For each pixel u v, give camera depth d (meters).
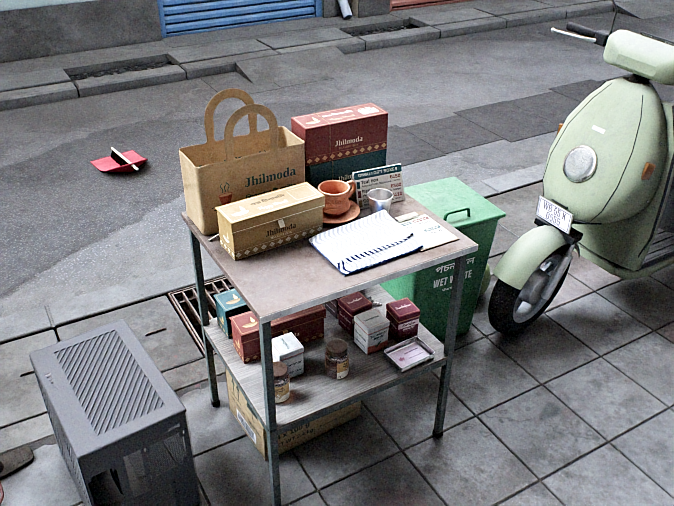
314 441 2.129
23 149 3.991
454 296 1.836
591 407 2.258
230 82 5.013
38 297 2.756
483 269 2.412
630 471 2.034
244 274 1.615
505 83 5.047
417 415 2.226
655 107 2.151
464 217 2.257
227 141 1.661
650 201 2.246
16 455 2.052
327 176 1.906
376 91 4.875
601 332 2.592
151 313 2.675
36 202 3.439
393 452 2.094
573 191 2.288
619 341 2.547
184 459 1.773
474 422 2.200
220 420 2.200
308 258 1.675
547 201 2.353
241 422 2.164
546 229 2.347
